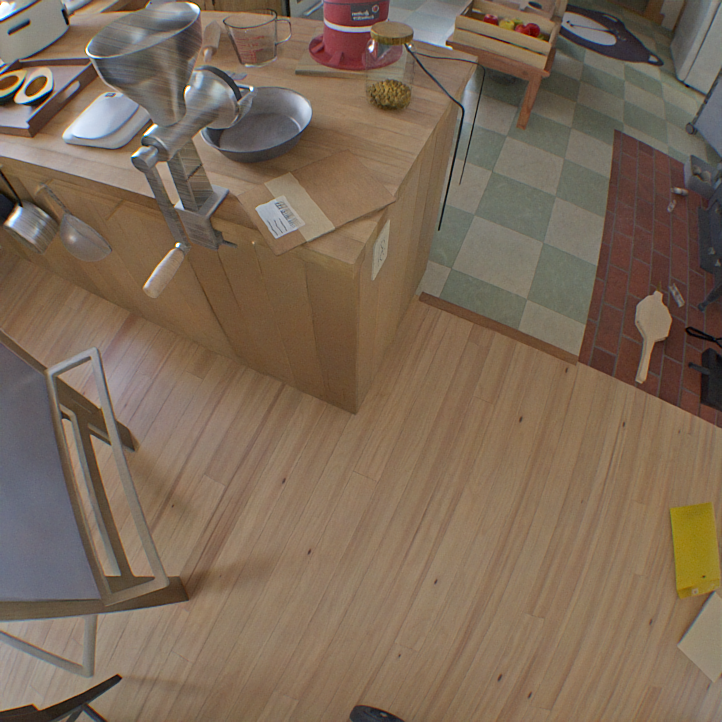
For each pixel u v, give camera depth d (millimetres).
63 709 821
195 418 1529
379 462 1473
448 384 1582
